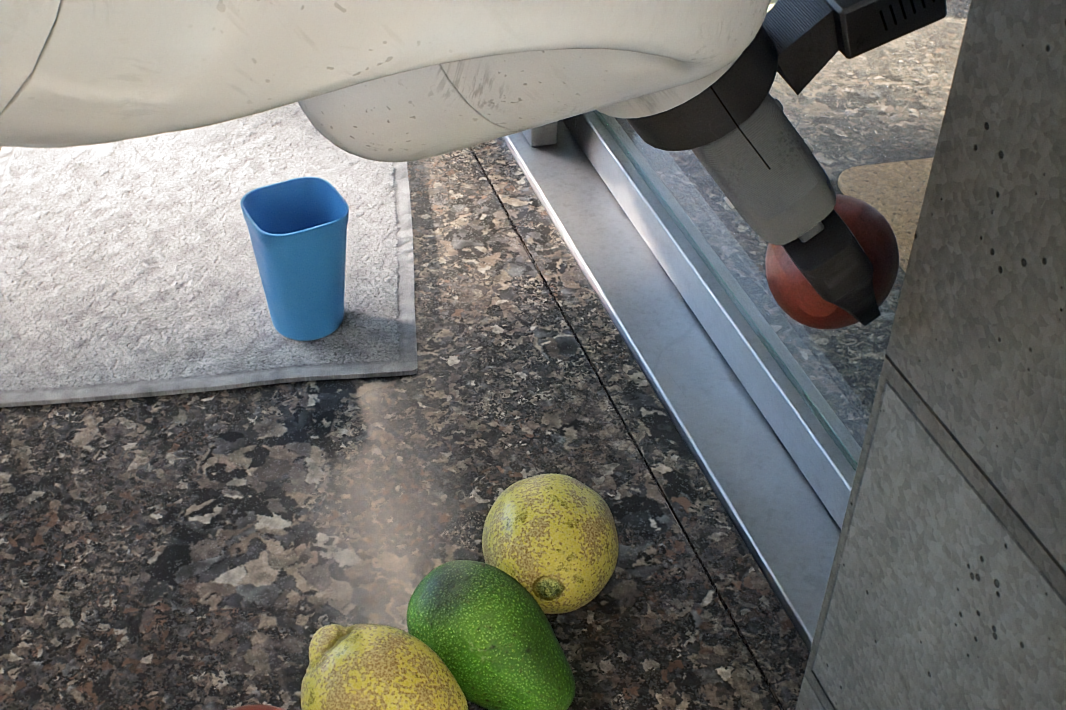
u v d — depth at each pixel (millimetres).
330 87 253
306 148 1096
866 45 474
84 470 799
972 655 483
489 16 254
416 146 372
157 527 763
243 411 844
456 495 788
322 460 810
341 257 858
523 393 863
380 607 720
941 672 508
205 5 230
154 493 785
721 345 879
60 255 970
